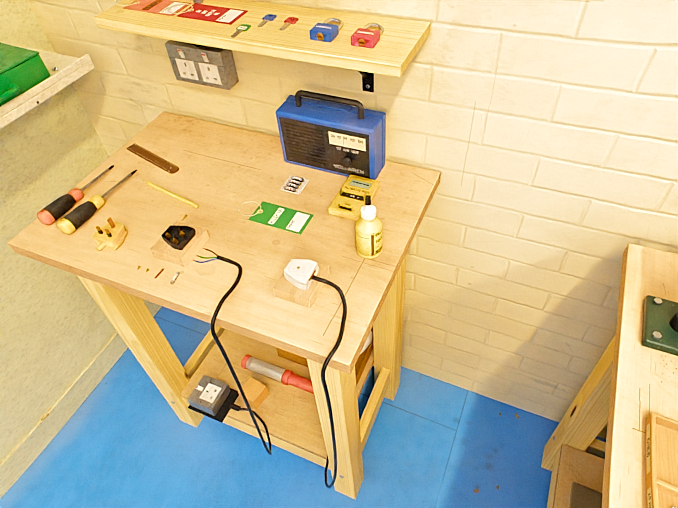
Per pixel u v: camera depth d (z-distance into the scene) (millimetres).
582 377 1375
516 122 922
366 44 800
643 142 854
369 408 1442
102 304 1169
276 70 1064
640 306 855
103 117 1436
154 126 1239
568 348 1313
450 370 1634
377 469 1523
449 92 934
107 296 1117
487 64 868
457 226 1166
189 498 1503
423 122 1003
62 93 1368
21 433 1551
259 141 1170
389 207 989
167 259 923
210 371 1537
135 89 1294
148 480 1546
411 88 961
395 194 1014
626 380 767
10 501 1543
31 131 1315
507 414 1612
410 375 1725
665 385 759
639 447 701
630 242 1005
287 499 1482
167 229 931
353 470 1309
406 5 854
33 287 1444
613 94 819
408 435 1586
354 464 1299
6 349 1420
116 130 1455
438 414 1626
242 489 1510
